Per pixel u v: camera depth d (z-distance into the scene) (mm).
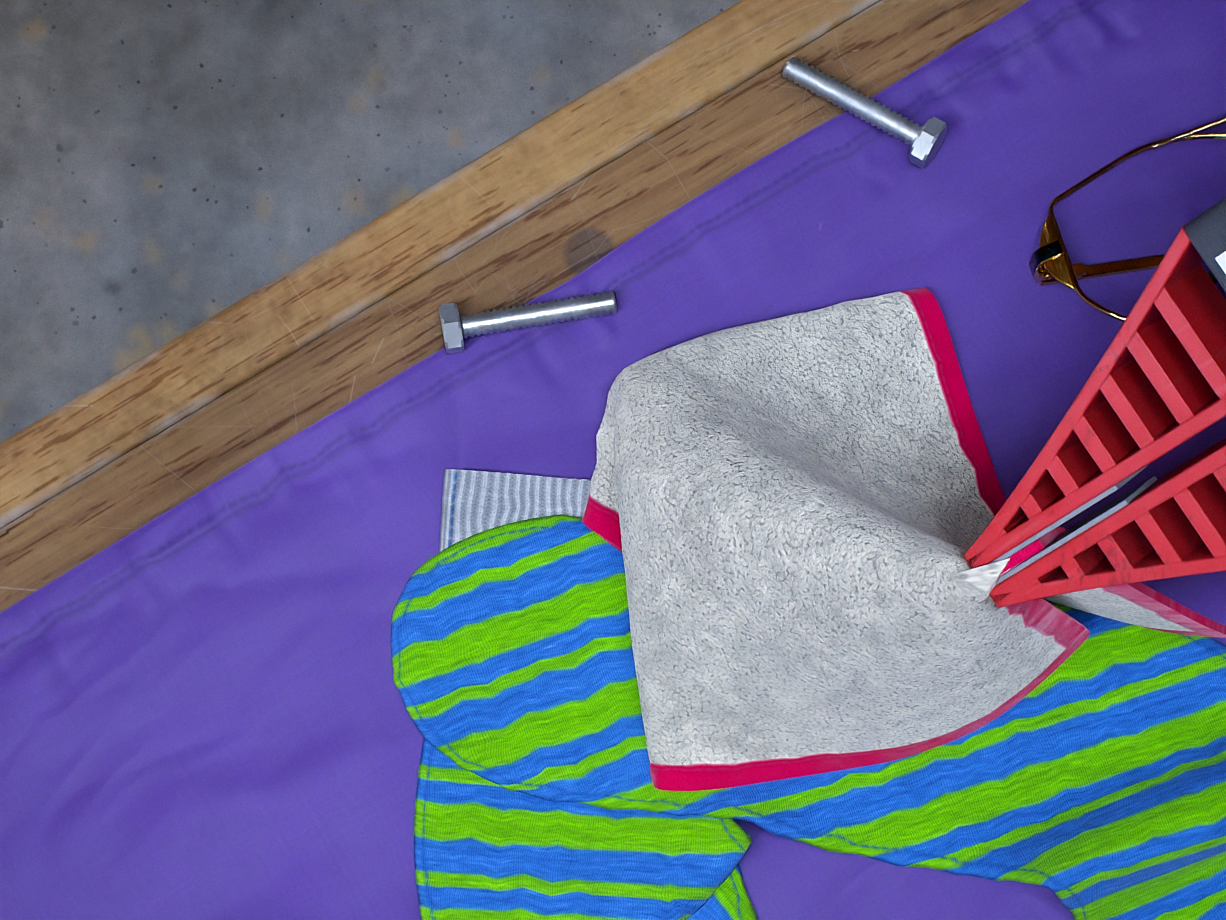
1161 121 611
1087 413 463
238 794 588
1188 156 610
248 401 602
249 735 590
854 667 524
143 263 1524
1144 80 613
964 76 612
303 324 605
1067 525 598
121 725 590
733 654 549
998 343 604
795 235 607
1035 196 609
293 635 593
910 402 596
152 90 1539
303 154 1534
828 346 593
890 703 536
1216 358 446
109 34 1543
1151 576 463
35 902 584
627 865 575
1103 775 586
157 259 1525
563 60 1543
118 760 589
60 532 597
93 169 1532
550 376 602
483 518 595
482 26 1546
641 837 578
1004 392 602
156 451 600
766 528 523
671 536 545
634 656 573
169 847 586
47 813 587
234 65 1541
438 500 598
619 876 574
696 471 542
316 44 1543
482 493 596
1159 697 590
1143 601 526
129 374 603
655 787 580
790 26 616
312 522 597
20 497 599
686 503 541
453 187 610
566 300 597
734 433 552
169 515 597
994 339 604
